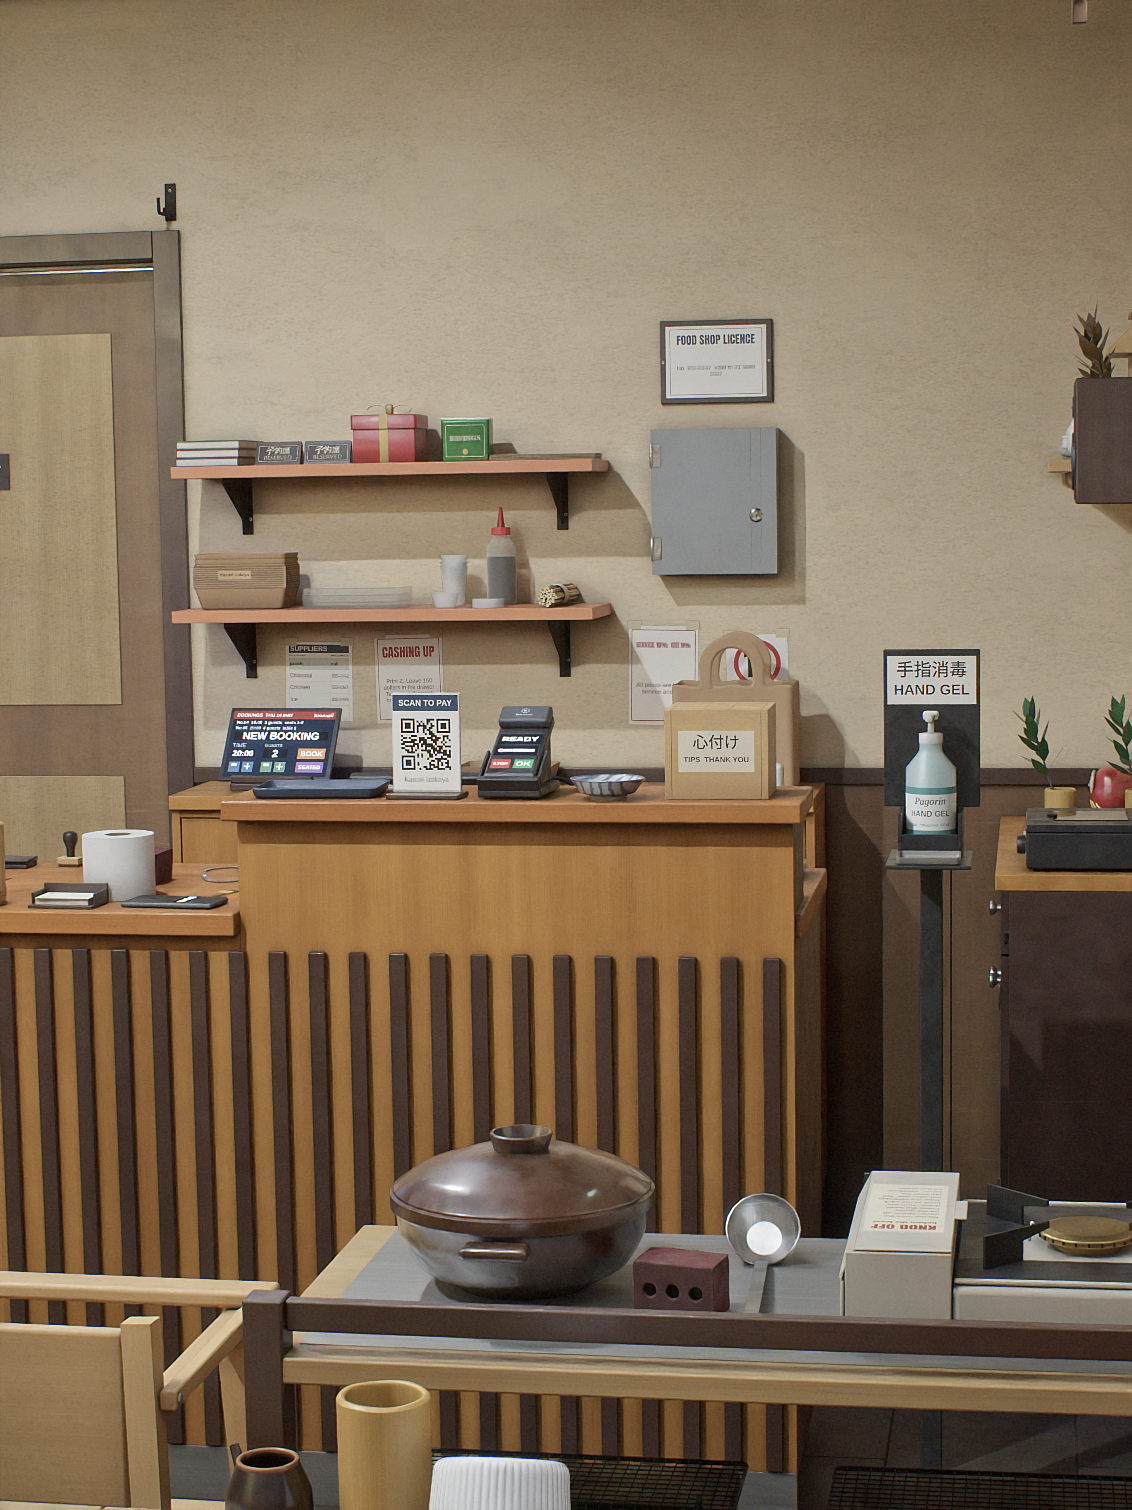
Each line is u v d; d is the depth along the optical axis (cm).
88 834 421.4
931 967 394.9
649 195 564.4
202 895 422.2
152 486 597.3
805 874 434.4
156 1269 414.3
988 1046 570.3
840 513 564.3
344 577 583.7
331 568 584.0
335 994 405.0
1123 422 471.0
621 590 573.8
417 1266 259.6
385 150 572.9
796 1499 400.5
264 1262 411.2
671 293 565.7
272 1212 410.2
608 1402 403.0
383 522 581.1
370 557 582.3
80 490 599.8
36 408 599.6
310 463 568.2
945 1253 230.0
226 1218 411.6
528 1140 250.1
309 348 580.0
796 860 396.0
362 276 576.5
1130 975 477.4
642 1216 249.5
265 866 404.9
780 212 560.2
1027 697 561.6
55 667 604.9
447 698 398.1
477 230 571.3
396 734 400.5
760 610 569.2
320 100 574.2
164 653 590.8
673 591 571.9
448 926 401.0
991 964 568.4
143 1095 411.8
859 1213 245.3
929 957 394.8
